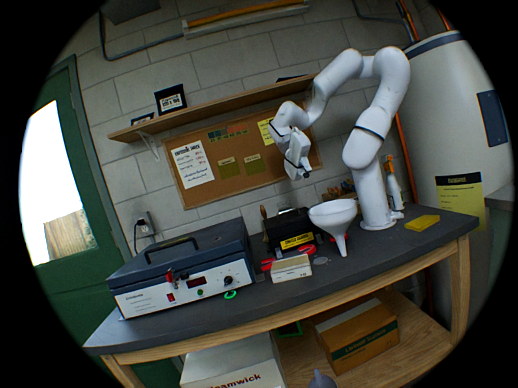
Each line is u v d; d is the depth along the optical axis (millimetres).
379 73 634
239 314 498
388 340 777
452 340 654
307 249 737
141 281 583
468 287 604
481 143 663
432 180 846
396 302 1022
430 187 866
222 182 1051
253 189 1080
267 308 503
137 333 508
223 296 596
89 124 973
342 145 1108
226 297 551
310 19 1041
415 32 910
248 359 723
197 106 861
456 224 564
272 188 1089
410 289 1223
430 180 856
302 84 948
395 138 1136
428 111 769
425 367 627
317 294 513
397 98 614
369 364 749
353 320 822
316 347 920
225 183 1053
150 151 1015
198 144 1025
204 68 1010
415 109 819
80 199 1008
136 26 956
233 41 1013
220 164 1040
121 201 1018
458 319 621
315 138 1076
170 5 965
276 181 1073
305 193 1108
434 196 858
